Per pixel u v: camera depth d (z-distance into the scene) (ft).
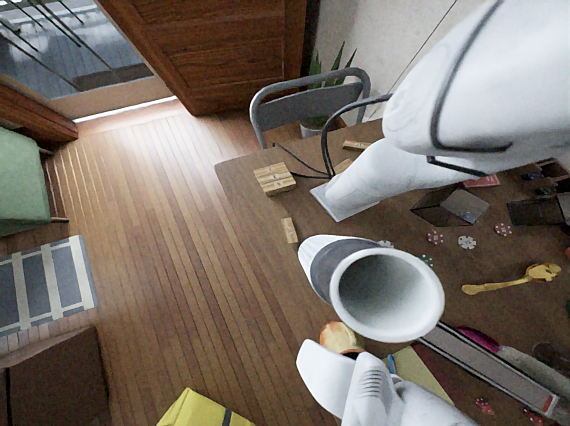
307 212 1.284
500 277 1.168
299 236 1.237
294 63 3.463
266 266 1.181
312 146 1.436
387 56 2.195
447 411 0.445
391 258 0.548
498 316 1.105
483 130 0.224
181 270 3.416
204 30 2.685
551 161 1.224
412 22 1.798
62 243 3.531
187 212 3.732
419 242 1.228
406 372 1.004
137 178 3.942
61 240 3.549
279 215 1.278
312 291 1.141
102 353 3.043
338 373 0.579
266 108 1.605
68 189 3.866
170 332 3.132
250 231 1.245
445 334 0.545
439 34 1.658
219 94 3.888
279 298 1.129
